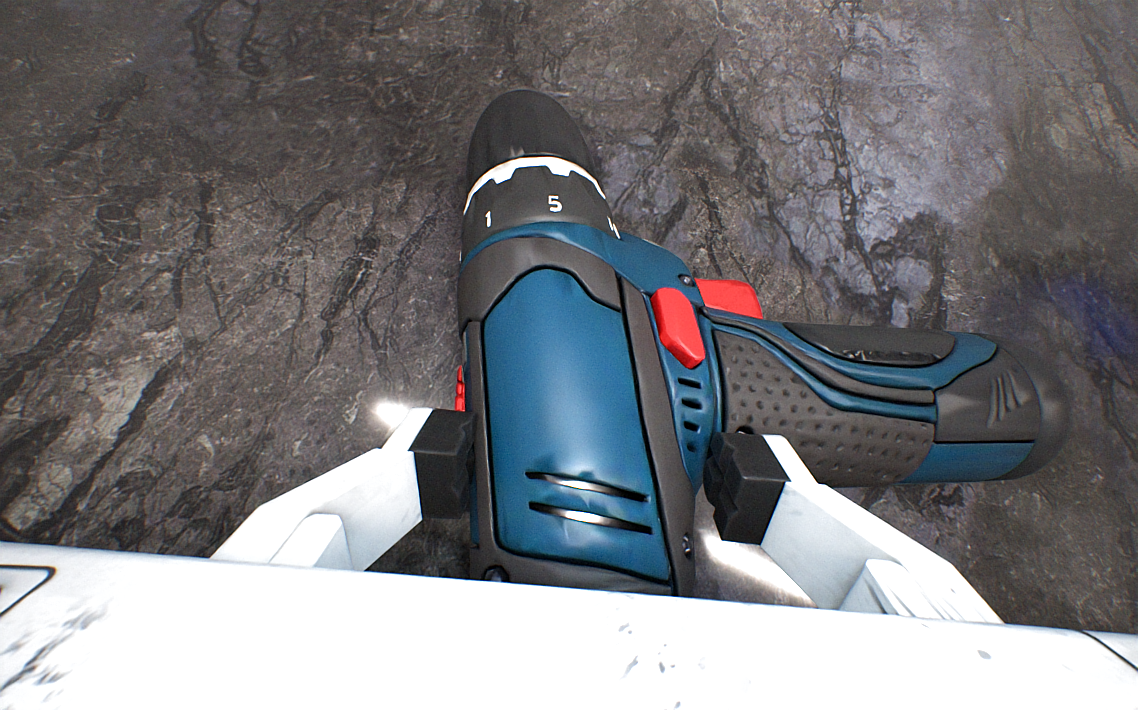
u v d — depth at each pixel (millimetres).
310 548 56
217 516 118
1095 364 182
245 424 127
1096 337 187
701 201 178
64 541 112
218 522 118
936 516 150
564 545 77
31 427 118
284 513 61
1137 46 268
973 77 233
